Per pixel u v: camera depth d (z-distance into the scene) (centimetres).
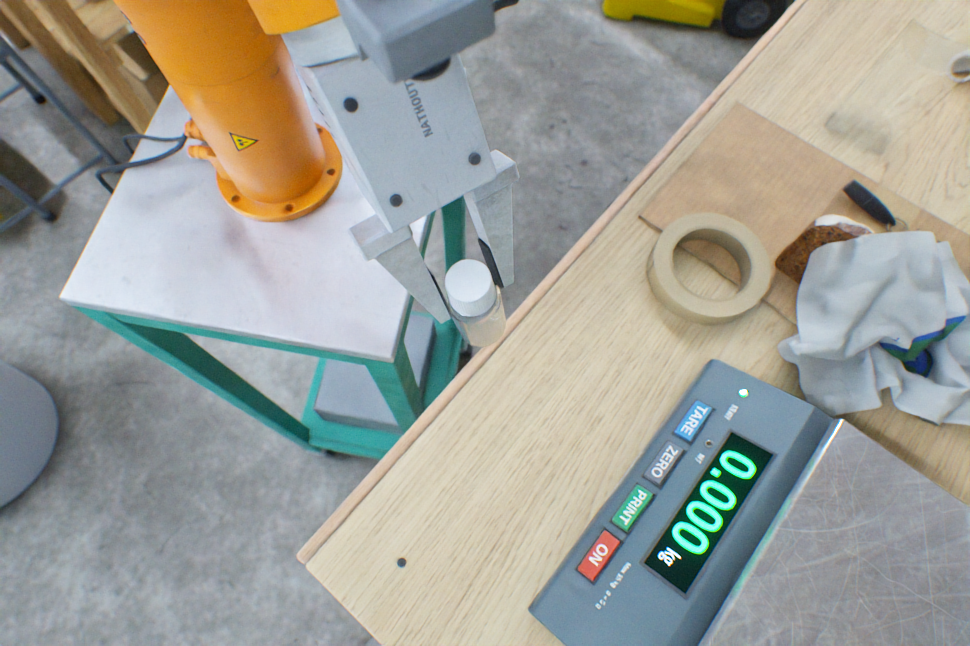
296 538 128.9
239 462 135.2
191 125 52.6
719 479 42.6
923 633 36.3
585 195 166.8
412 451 48.3
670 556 40.4
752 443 43.5
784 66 66.4
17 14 137.5
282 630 121.7
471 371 51.1
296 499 132.2
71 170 167.2
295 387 142.7
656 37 192.7
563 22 194.7
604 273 55.3
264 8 20.5
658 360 51.9
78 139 171.6
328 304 49.4
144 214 52.7
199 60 36.7
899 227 57.4
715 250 56.0
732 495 41.7
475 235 160.8
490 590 44.2
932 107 64.3
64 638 120.4
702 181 59.2
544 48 189.7
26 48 185.5
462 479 47.5
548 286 54.6
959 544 38.4
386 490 47.0
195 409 140.0
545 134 175.4
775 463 42.3
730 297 51.4
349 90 22.2
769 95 64.6
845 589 37.1
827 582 37.3
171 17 33.5
